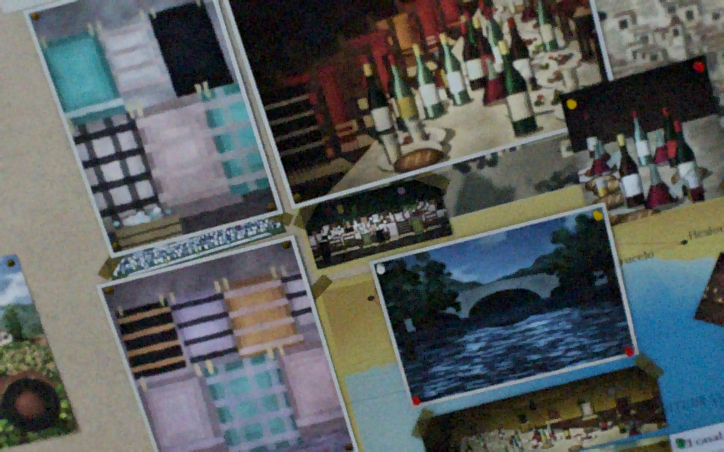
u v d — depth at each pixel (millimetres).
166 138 1396
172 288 1448
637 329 1464
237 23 1358
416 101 1383
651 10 1356
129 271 1443
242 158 1402
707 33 1363
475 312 1456
